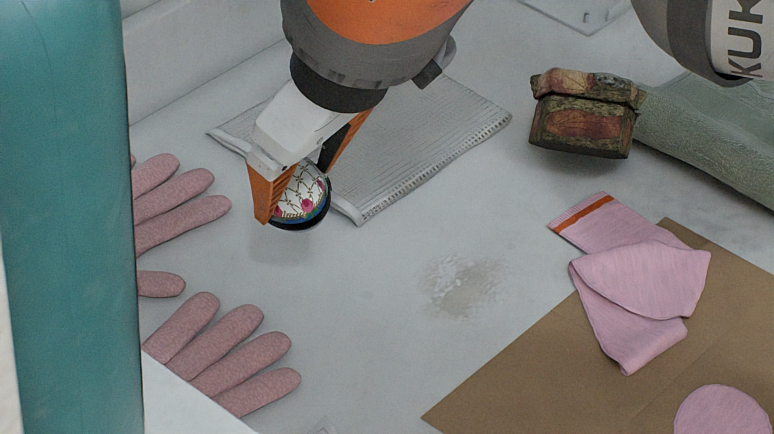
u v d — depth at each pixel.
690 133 1.363
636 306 1.244
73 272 0.479
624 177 1.372
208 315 1.210
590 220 1.324
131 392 0.536
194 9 1.381
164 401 0.608
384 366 1.194
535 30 1.528
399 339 1.215
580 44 1.515
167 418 0.602
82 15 0.439
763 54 0.840
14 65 0.426
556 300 1.256
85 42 0.441
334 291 1.250
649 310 1.242
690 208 1.346
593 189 1.358
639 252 1.280
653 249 1.282
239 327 1.197
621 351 1.203
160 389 0.613
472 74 1.471
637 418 1.167
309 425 1.147
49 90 0.437
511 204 1.338
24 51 0.427
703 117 1.368
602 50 1.510
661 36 0.865
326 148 1.160
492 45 1.506
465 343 1.216
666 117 1.372
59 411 0.505
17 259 0.460
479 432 1.149
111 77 0.458
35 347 0.483
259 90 1.436
